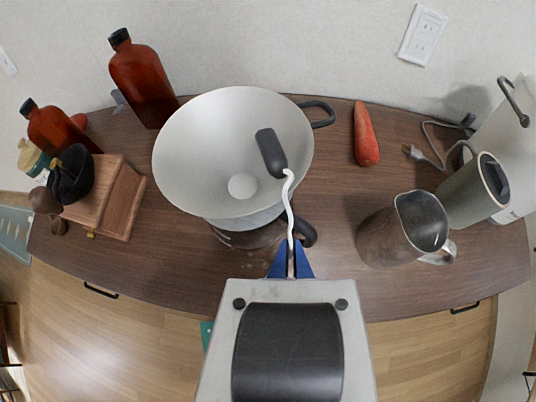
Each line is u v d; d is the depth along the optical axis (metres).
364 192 0.309
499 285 0.222
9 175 0.897
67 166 0.229
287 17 0.253
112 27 0.235
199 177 0.176
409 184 0.312
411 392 0.714
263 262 0.278
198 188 0.165
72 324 0.922
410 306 0.240
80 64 0.293
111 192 0.251
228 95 0.165
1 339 0.525
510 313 0.616
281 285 0.099
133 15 0.225
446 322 0.862
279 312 0.067
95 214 0.224
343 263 0.272
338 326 0.057
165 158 0.147
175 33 0.278
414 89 0.335
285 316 0.064
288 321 0.061
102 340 0.903
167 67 0.350
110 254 0.286
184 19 0.253
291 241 0.156
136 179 0.306
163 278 0.272
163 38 0.284
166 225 0.302
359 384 0.052
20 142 0.210
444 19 0.166
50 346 0.819
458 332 0.817
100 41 0.256
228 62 0.346
